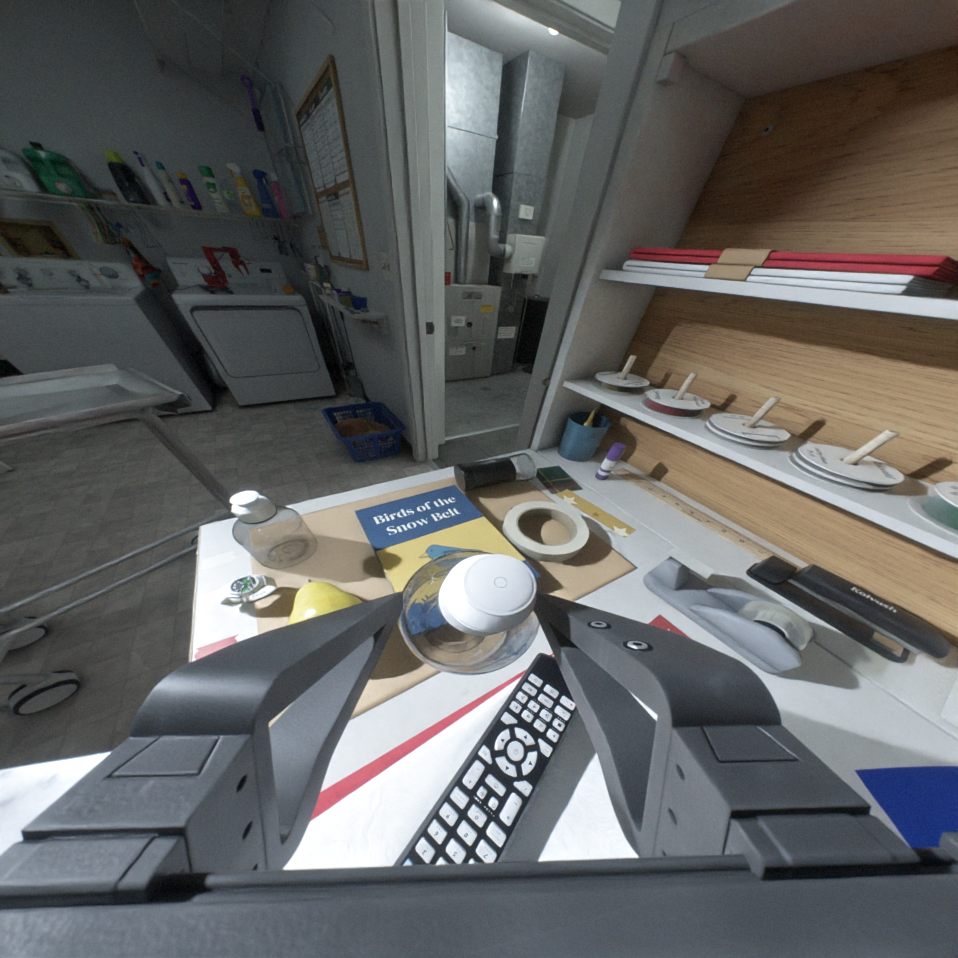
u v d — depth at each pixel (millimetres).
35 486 1548
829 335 329
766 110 307
